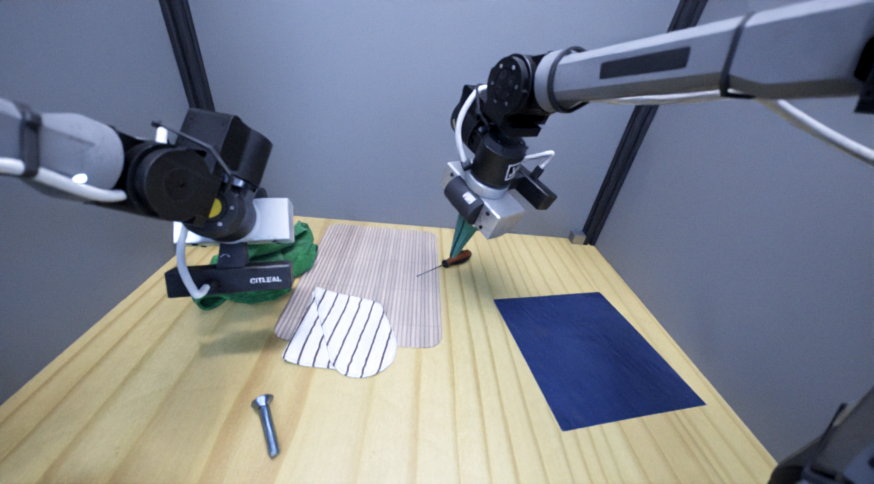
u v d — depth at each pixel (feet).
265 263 1.228
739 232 1.464
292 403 1.237
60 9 1.203
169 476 1.000
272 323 1.554
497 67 1.087
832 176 1.155
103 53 1.378
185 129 0.949
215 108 2.017
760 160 1.399
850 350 1.075
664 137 1.947
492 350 1.567
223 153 0.941
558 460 1.170
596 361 1.577
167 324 1.480
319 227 2.353
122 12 1.450
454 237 1.705
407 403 1.289
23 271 1.150
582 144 2.222
